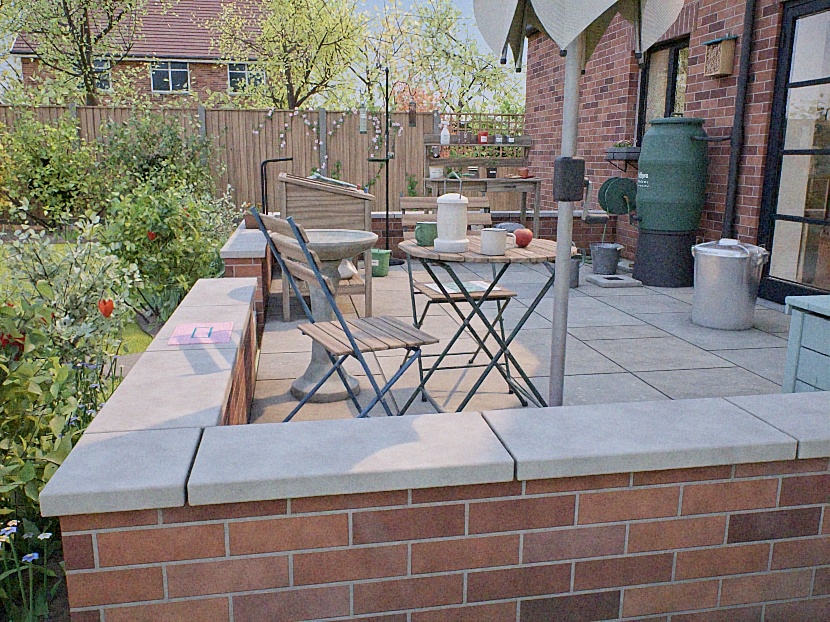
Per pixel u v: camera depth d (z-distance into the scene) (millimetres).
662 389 3116
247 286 2997
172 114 9469
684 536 1428
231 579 1272
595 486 1365
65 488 1172
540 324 4315
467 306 4823
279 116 10697
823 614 1538
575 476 1352
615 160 7054
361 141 10983
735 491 1426
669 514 1410
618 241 7314
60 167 9269
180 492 1194
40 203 10366
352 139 10958
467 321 2722
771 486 1439
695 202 5449
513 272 6266
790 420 1501
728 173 5308
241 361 2481
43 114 10123
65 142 9086
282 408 2850
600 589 1419
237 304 2634
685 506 1412
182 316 2430
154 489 1185
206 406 1560
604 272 6172
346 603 1324
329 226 4267
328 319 2952
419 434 1411
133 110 9343
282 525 1267
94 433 1414
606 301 5027
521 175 6842
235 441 1370
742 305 4168
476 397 2995
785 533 1472
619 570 1417
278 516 1262
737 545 1456
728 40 5287
